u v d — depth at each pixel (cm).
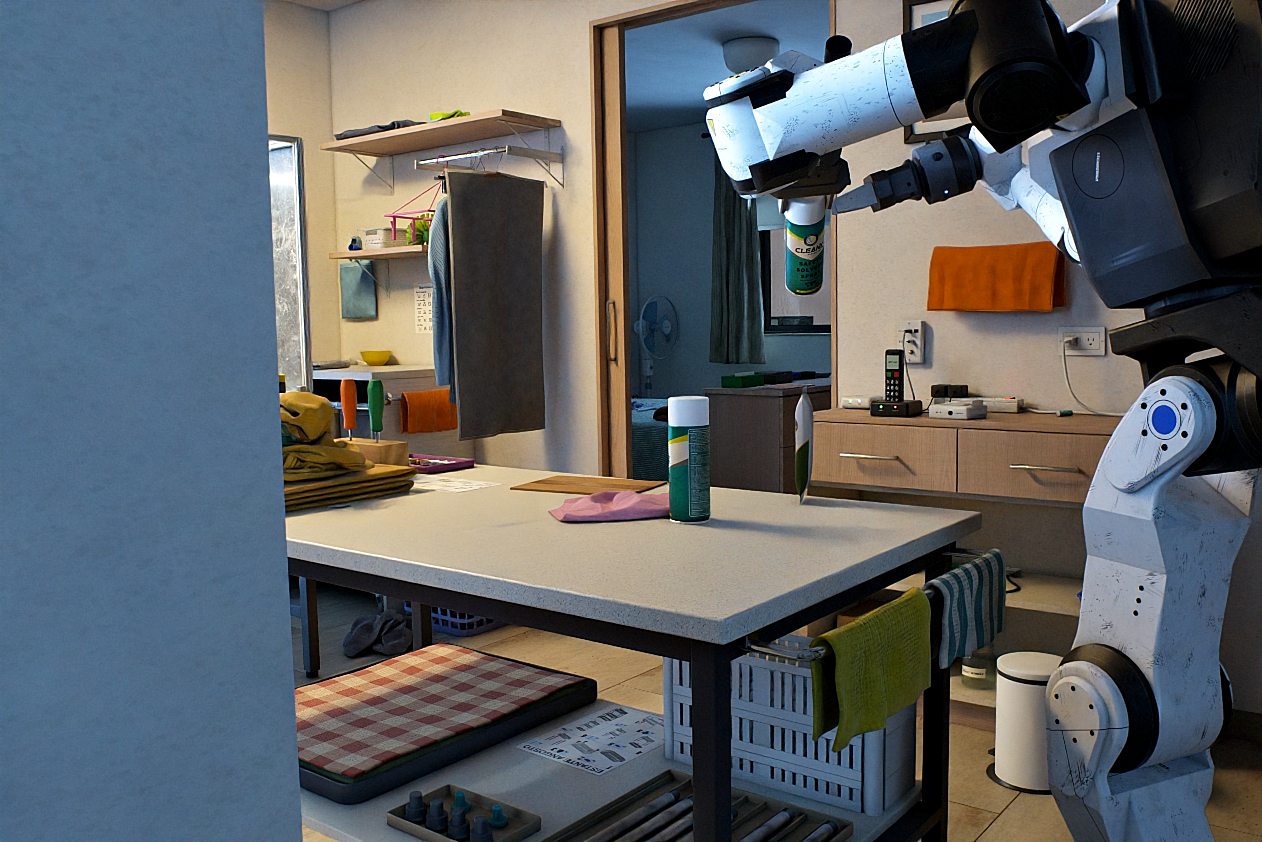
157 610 83.1
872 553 138.9
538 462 406.2
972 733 275.1
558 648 355.4
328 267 467.0
